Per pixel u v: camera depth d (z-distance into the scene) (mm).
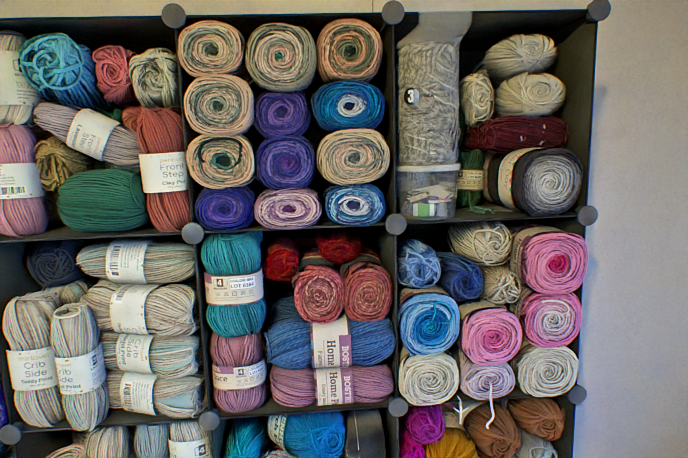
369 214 738
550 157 745
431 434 831
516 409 862
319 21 725
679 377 1259
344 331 769
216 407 815
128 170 746
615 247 1183
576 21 769
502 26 802
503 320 778
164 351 749
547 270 765
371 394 793
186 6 1016
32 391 749
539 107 771
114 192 703
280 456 874
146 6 1011
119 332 775
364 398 793
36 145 732
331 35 692
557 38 830
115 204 706
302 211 730
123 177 714
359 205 742
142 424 776
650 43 1102
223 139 698
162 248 781
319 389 781
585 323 1212
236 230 732
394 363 812
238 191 720
